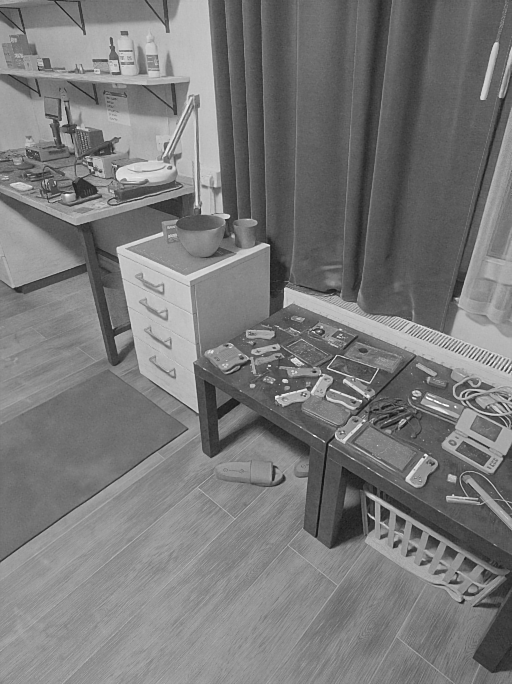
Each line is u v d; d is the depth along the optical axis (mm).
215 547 1439
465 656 1179
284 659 1177
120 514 1542
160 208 2342
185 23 1833
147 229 2657
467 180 1297
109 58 2247
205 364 1513
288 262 1888
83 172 2413
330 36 1356
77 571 1377
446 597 1304
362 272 1698
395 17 1174
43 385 2127
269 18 1421
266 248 1731
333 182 1590
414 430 1244
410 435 1234
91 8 2184
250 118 1650
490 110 1184
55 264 2971
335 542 1450
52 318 2644
